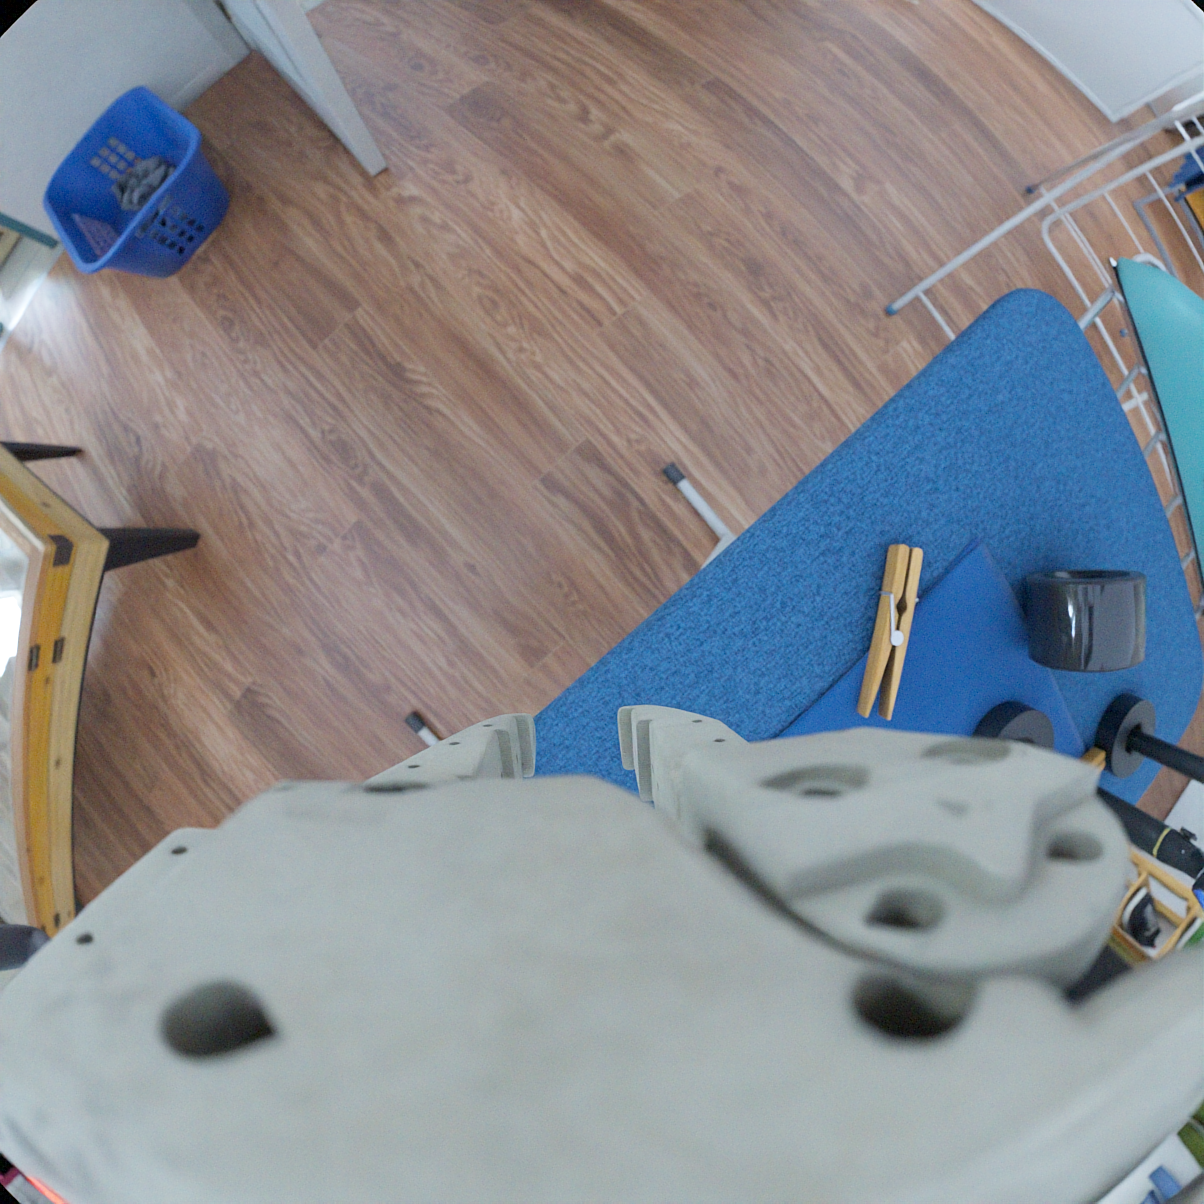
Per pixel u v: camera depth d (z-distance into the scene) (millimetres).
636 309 998
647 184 953
